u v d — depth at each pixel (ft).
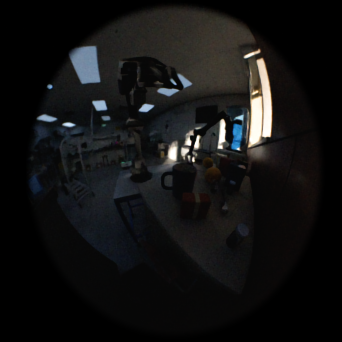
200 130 1.982
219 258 0.275
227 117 1.277
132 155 10.581
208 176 1.053
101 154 8.415
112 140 9.121
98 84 2.579
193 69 3.150
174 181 0.739
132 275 0.876
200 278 0.326
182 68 3.185
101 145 8.079
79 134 8.971
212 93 5.645
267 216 0.336
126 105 8.596
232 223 0.491
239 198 0.781
